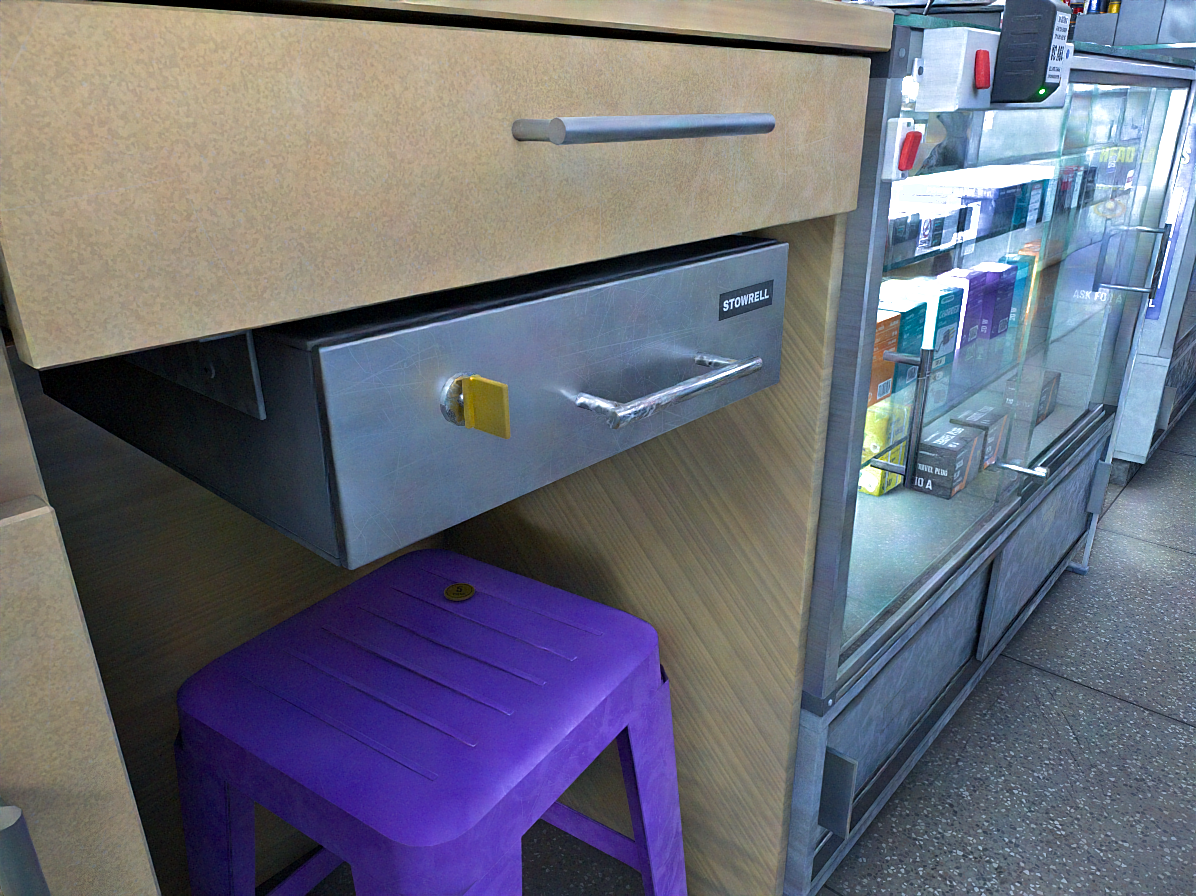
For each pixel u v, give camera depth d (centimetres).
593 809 103.6
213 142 26.7
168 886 90.9
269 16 27.0
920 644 103.9
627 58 39.4
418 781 53.9
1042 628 147.2
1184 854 102.6
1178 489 199.2
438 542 108.1
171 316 27.0
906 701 105.3
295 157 28.7
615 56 38.8
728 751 84.8
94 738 28.2
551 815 90.2
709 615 81.2
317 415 32.8
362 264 31.6
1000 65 63.1
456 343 35.9
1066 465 131.5
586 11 36.3
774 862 85.0
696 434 75.9
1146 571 164.6
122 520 78.1
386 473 34.8
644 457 81.0
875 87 58.9
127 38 24.2
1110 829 106.3
